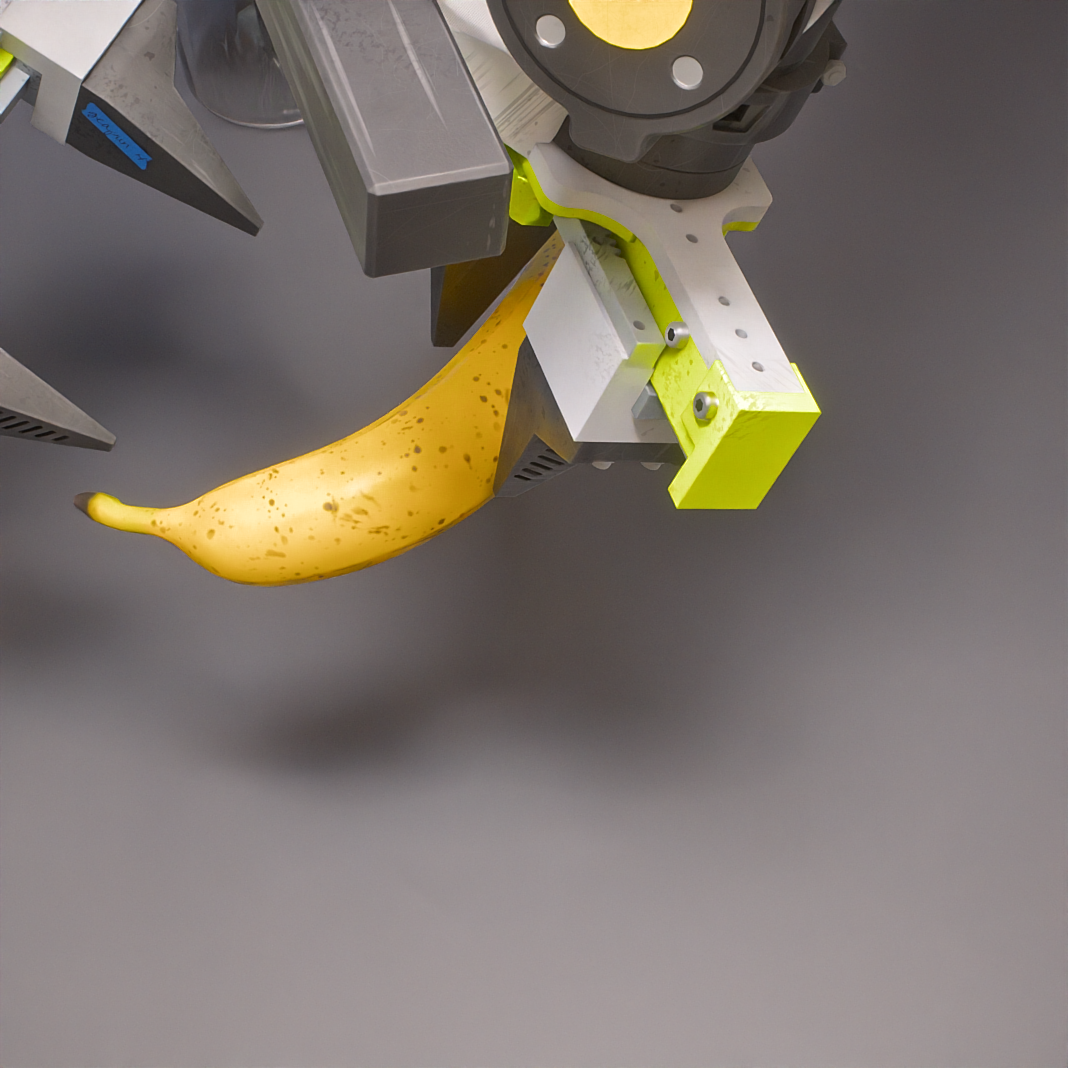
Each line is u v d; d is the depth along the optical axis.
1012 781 0.725
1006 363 0.806
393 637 0.766
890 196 0.846
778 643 0.756
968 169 0.850
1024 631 0.752
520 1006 0.699
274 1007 0.704
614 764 0.737
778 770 0.733
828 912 0.707
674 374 0.516
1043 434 0.790
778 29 0.424
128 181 0.874
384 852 0.727
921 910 0.706
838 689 0.746
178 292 0.845
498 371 0.601
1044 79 0.870
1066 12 0.886
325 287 0.842
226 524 0.591
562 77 0.449
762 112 0.514
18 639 0.775
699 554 0.775
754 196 0.548
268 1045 0.698
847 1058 0.684
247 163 0.875
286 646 0.767
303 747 0.748
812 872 0.714
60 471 0.809
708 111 0.439
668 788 0.732
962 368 0.806
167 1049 0.699
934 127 0.862
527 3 0.443
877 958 0.699
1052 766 0.727
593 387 0.525
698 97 0.439
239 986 0.708
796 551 0.773
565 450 0.540
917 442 0.792
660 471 0.792
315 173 0.870
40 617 0.779
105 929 0.720
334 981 0.707
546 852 0.724
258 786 0.742
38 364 0.833
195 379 0.825
